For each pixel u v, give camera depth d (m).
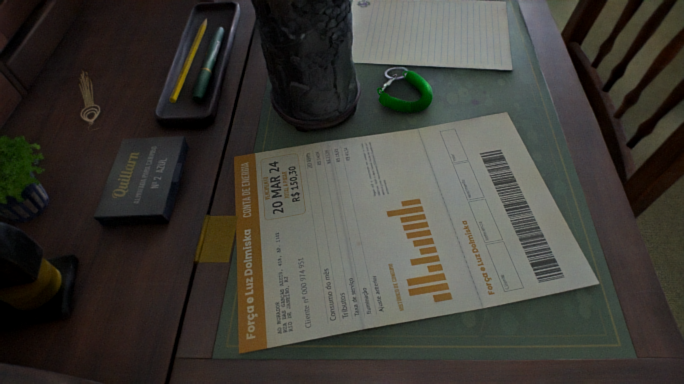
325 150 0.487
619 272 0.393
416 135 0.498
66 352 0.372
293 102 0.476
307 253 0.415
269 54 0.443
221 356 0.365
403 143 0.491
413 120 0.513
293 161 0.481
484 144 0.484
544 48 0.577
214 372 0.358
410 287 0.391
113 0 0.691
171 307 0.392
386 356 0.360
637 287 0.384
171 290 0.401
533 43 0.584
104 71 0.588
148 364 0.363
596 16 0.802
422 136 0.497
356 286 0.392
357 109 0.527
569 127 0.496
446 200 0.444
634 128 1.518
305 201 0.449
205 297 0.396
